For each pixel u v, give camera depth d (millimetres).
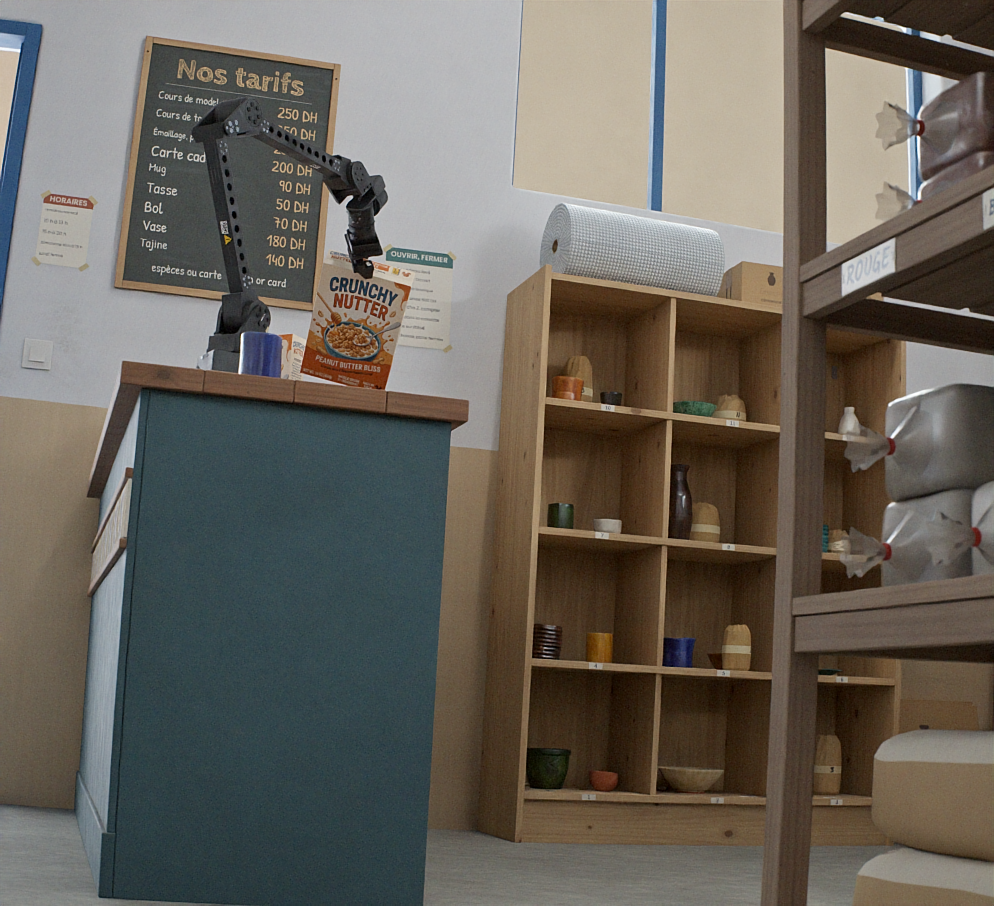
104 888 2409
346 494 2622
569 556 4532
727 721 4606
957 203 1407
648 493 4390
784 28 1797
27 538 4073
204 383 2554
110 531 3032
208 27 4421
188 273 4297
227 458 2568
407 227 4526
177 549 2522
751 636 4514
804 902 1614
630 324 4661
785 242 1751
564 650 4488
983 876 1324
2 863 2708
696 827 4185
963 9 1745
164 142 4325
